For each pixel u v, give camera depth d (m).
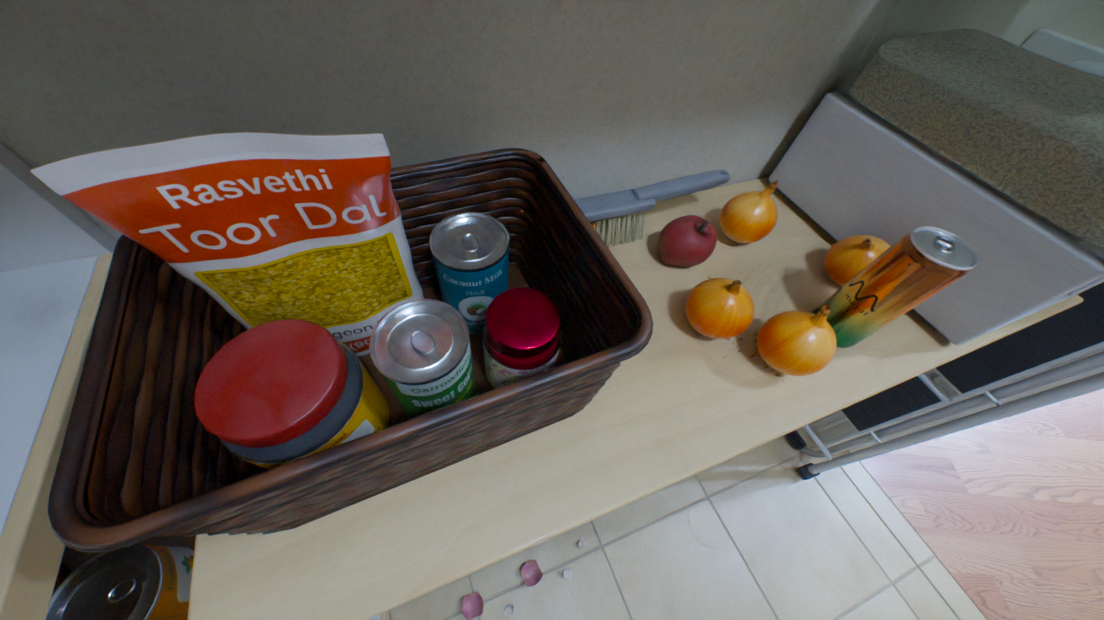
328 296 0.315
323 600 0.285
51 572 0.225
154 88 0.277
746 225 0.490
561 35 0.348
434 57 0.325
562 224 0.340
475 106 0.372
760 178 0.636
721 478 1.078
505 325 0.305
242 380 0.245
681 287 0.485
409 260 0.334
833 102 0.495
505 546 0.312
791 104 0.528
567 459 0.354
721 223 0.520
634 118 0.451
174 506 0.179
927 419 0.811
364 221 0.269
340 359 0.260
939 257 0.335
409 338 0.289
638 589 0.918
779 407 0.398
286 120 0.323
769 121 0.539
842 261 0.469
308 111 0.324
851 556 0.986
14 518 0.220
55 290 0.310
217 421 0.229
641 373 0.411
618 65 0.391
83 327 0.293
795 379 0.419
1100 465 1.171
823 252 0.540
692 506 1.032
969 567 0.989
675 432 0.376
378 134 0.224
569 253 0.338
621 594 0.911
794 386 0.414
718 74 0.444
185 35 0.261
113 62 0.259
